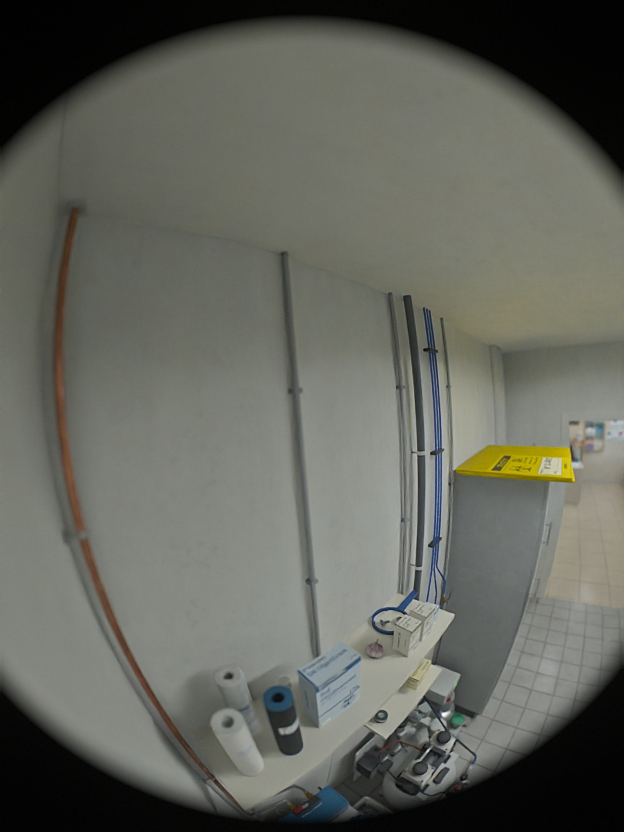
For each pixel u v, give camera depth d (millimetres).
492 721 1022
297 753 374
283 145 289
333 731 435
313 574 660
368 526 845
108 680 232
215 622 502
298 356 664
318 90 195
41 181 165
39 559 183
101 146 212
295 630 646
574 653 1245
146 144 237
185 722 414
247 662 544
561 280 671
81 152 206
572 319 1097
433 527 1193
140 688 371
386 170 342
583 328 1251
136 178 296
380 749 839
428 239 558
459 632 1292
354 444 796
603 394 1678
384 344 911
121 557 397
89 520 369
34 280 238
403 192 397
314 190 398
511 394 2401
